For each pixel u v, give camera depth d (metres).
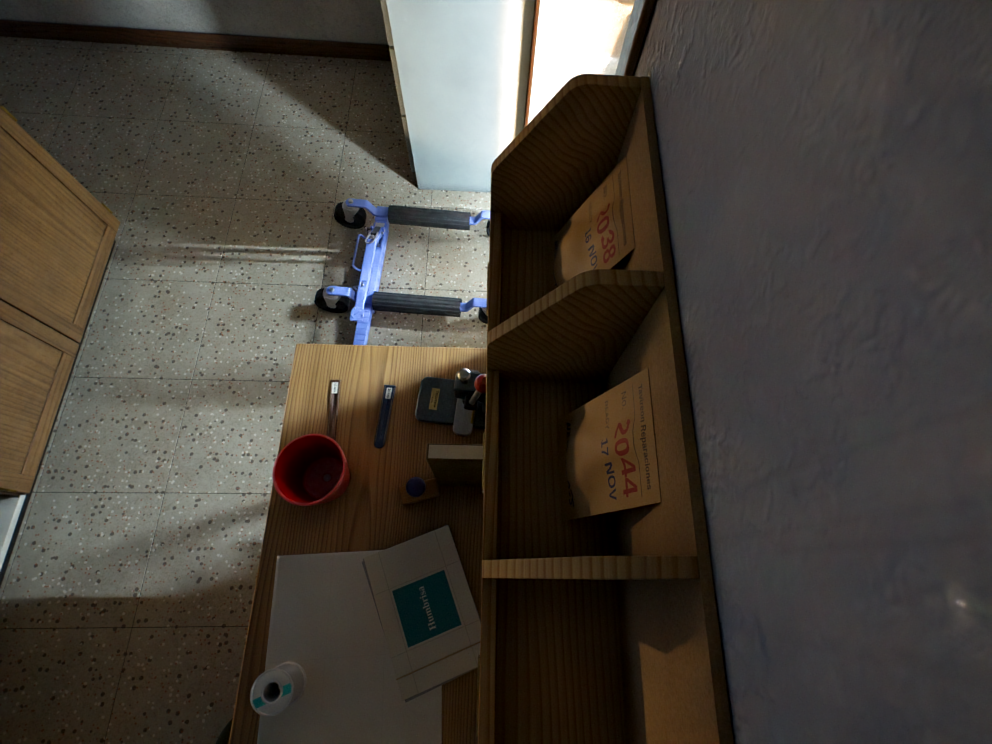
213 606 1.573
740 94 0.256
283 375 1.852
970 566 0.130
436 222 2.009
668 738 0.313
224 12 2.235
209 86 2.309
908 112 0.152
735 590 0.250
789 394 0.209
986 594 0.125
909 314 0.150
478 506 0.861
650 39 0.406
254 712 0.736
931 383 0.142
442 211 2.010
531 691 0.410
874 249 0.164
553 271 0.527
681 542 0.299
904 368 0.152
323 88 2.354
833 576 0.180
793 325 0.207
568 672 0.417
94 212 1.797
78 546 1.606
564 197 0.518
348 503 0.848
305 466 0.849
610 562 0.273
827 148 0.189
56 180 1.642
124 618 1.545
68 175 1.682
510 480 0.469
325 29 2.306
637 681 0.377
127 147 2.159
